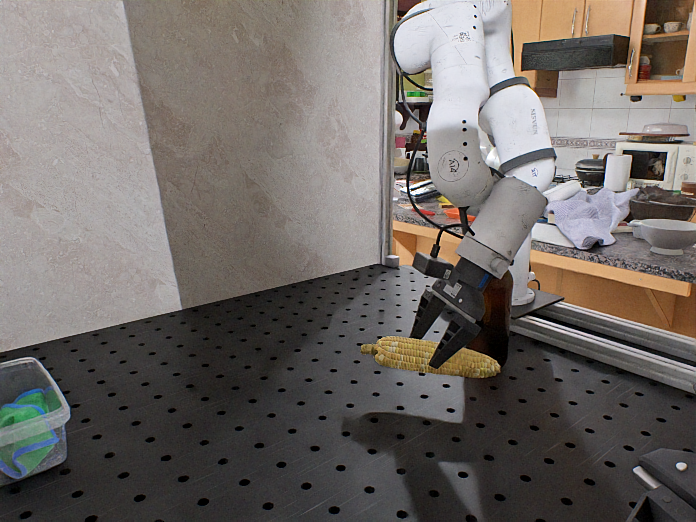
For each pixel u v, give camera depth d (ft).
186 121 3.576
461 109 2.490
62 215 3.209
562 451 2.235
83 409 2.543
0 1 2.820
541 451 2.235
